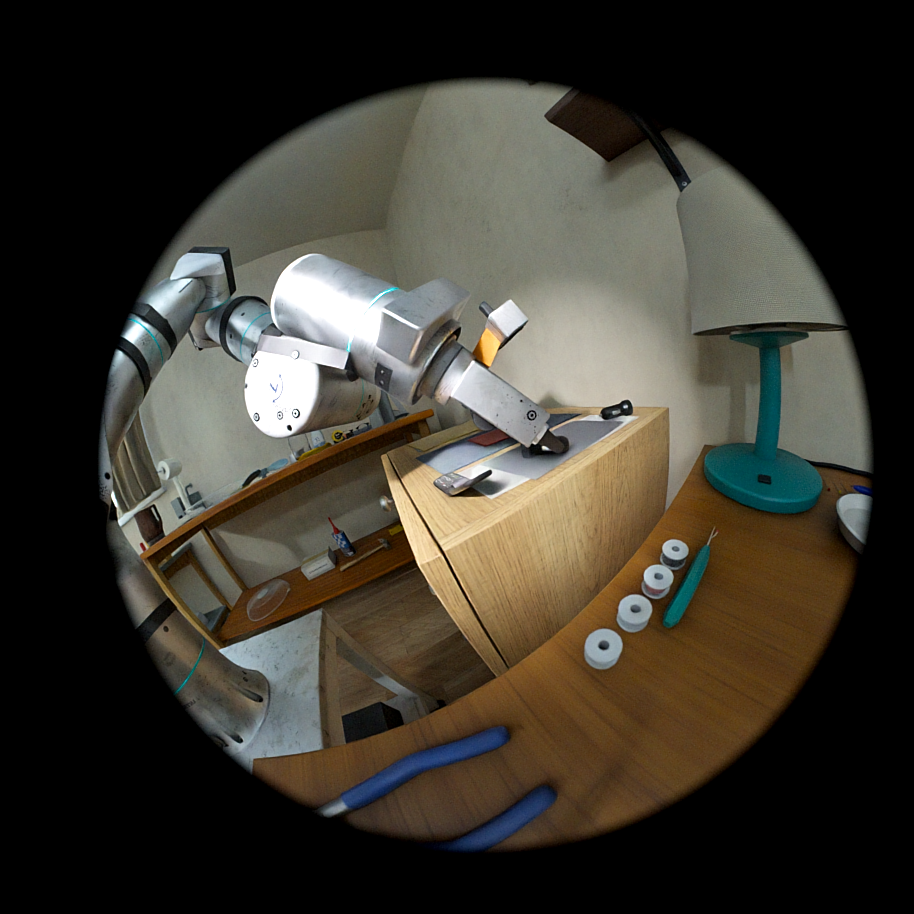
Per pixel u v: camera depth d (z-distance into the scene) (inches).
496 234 17.07
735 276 2.68
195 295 4.15
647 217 6.81
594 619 4.38
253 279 27.31
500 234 16.70
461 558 5.99
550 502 7.31
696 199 2.20
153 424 18.80
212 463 31.78
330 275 4.99
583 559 9.20
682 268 7.32
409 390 7.00
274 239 23.84
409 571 50.27
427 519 7.58
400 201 27.44
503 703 3.08
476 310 26.71
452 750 2.01
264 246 23.70
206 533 29.95
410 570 50.56
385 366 6.40
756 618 2.14
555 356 19.86
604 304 13.19
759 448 5.14
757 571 2.98
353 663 12.62
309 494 47.16
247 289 27.36
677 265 7.45
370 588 46.51
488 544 6.35
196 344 6.80
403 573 49.95
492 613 7.04
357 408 10.46
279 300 4.79
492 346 7.67
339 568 41.33
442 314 5.67
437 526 6.97
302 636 9.76
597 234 10.14
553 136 5.78
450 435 22.98
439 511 7.92
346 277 5.22
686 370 10.46
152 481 19.02
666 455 12.83
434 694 21.82
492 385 6.31
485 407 6.51
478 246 20.04
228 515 34.35
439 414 58.79
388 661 27.69
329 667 8.60
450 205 19.00
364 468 53.58
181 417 24.57
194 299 4.21
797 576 1.99
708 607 3.16
